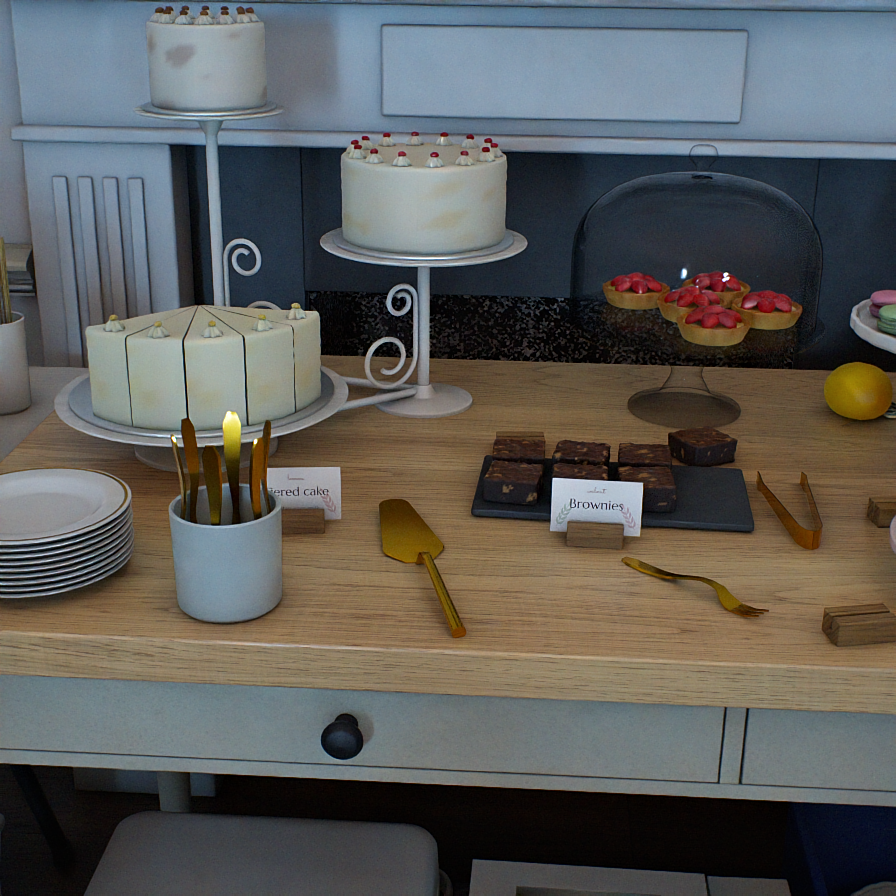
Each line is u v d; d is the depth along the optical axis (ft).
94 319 6.037
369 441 4.677
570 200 5.986
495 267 6.118
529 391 5.204
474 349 7.355
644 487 4.025
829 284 6.046
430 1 5.380
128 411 4.169
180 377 4.087
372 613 3.501
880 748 3.487
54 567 3.501
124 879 4.630
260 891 4.580
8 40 5.992
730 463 4.521
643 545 3.908
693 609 3.542
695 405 5.072
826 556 3.853
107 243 5.911
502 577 3.705
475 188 4.557
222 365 4.100
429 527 3.963
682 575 3.669
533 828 6.692
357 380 5.129
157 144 5.754
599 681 3.328
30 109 5.769
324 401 4.434
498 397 5.133
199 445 4.092
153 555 3.809
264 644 3.354
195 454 3.481
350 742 3.465
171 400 4.116
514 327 7.295
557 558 3.821
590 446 4.337
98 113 5.756
